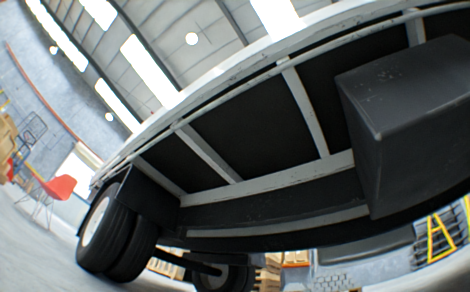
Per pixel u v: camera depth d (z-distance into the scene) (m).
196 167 1.183
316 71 0.605
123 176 1.201
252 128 0.868
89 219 1.075
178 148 1.071
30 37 5.381
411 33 0.337
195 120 0.889
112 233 0.783
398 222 0.818
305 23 0.349
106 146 11.155
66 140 8.387
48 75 7.340
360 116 0.307
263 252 1.392
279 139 0.890
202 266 1.547
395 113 0.235
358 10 0.250
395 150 0.247
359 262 0.985
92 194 2.052
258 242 1.479
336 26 0.445
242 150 0.992
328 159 0.805
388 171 0.289
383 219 0.920
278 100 0.733
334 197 0.676
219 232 1.806
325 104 0.699
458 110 0.138
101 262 0.703
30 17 4.813
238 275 1.501
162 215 1.018
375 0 0.216
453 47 0.155
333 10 0.316
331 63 0.567
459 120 0.148
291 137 0.867
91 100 10.633
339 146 0.849
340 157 0.765
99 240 0.712
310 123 0.706
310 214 0.717
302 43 0.521
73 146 8.791
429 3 0.217
